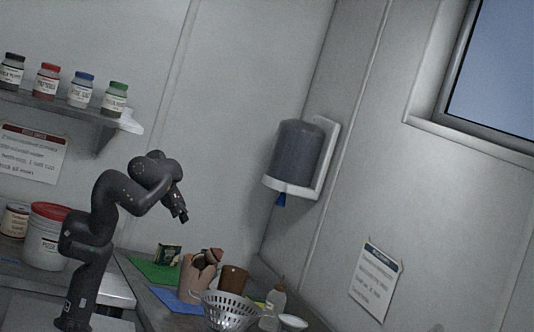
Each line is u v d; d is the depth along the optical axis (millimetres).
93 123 3769
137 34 3756
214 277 3867
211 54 3862
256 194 4036
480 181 2685
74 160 3774
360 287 3168
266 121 3987
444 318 2683
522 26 2878
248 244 4068
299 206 3810
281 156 3633
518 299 2402
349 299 3229
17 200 3736
